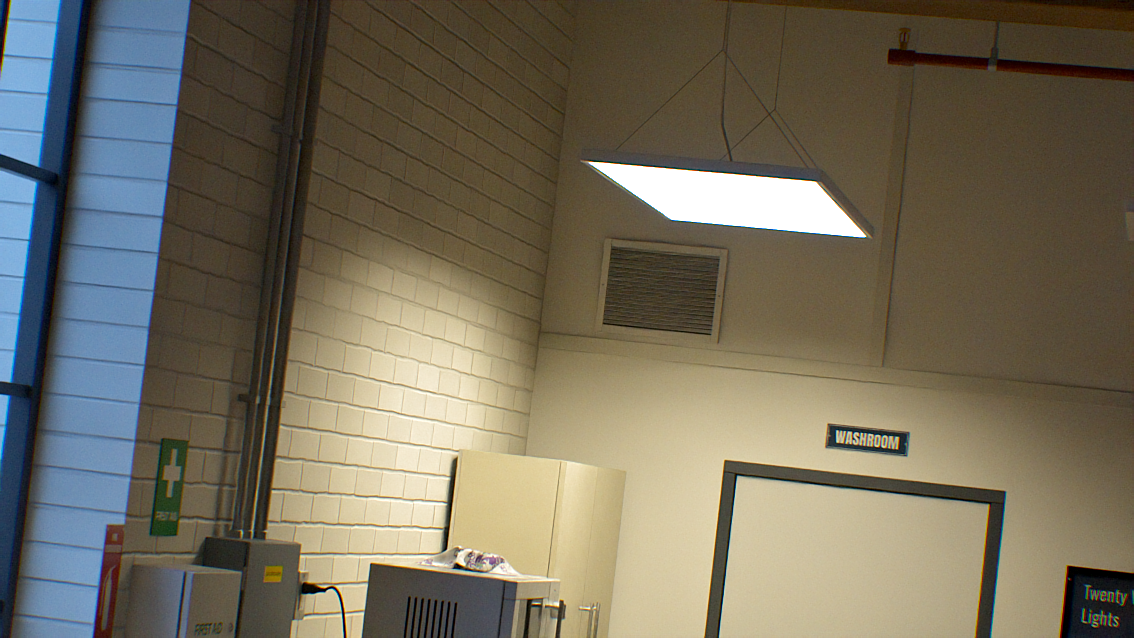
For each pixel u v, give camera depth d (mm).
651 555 8565
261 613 5966
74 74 5469
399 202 7043
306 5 6173
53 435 5455
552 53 8503
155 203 5451
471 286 7828
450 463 7795
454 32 7390
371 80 6706
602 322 8649
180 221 5543
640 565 8570
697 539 8538
